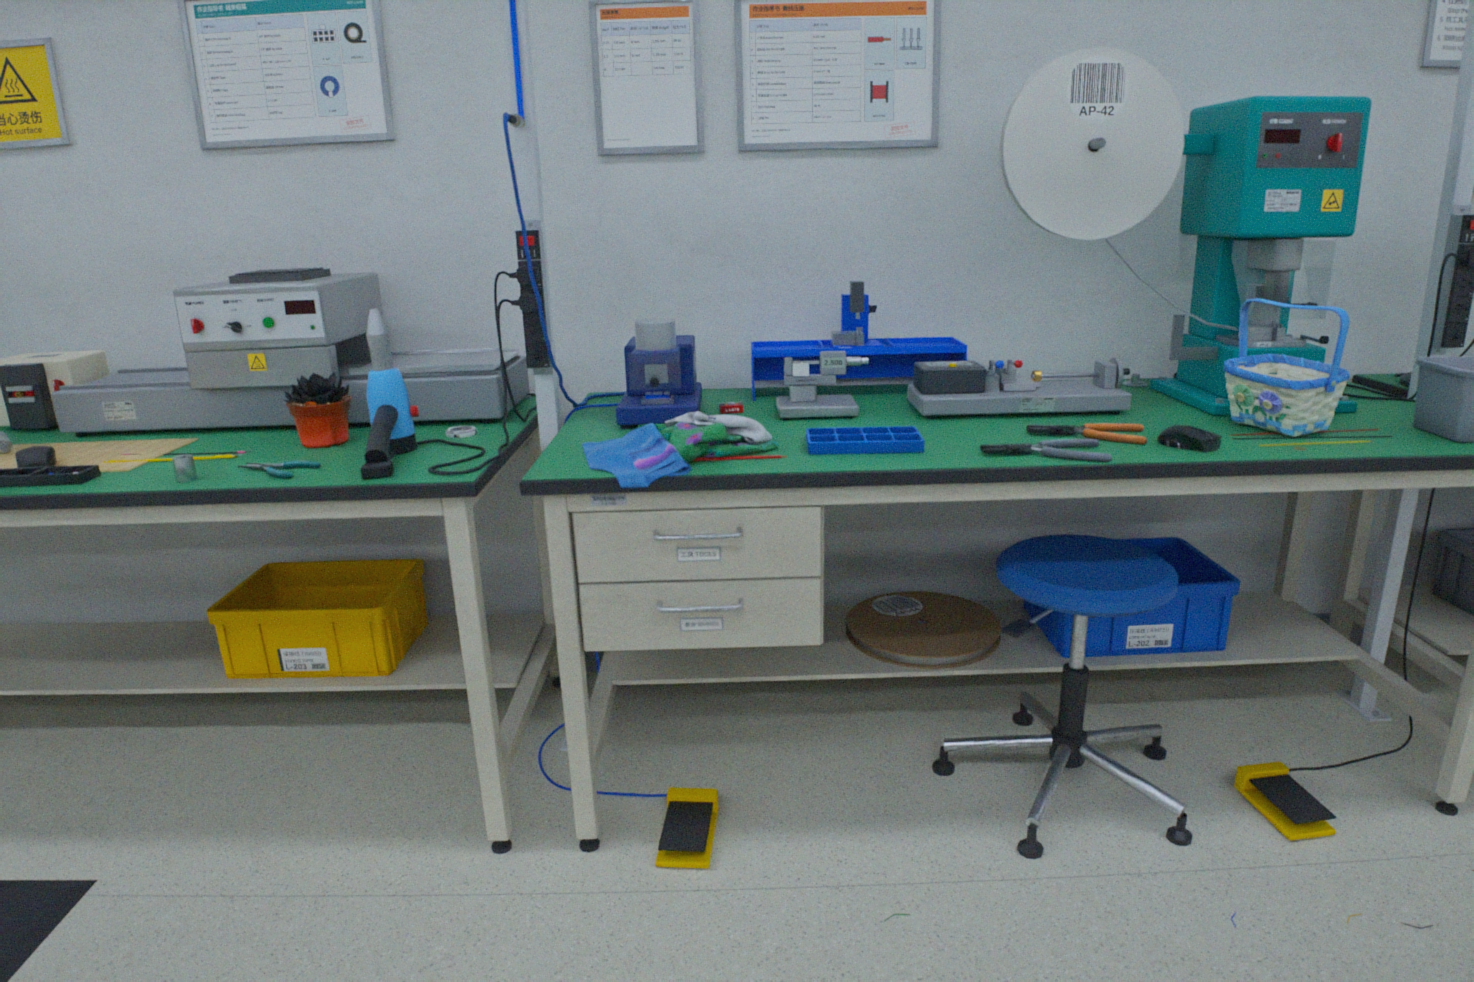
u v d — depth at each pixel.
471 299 2.165
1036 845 1.704
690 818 1.771
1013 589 1.724
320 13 1.970
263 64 1.999
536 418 1.969
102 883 1.675
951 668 2.015
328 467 1.609
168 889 1.661
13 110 2.016
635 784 1.961
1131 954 1.467
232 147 2.045
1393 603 2.058
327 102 2.025
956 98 2.044
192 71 1.995
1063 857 1.699
